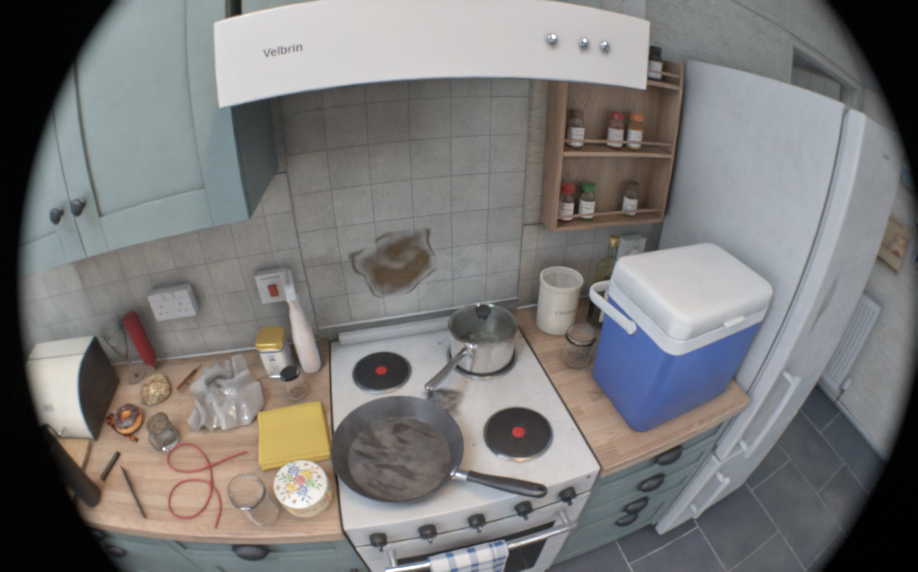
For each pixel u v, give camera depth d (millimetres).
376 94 844
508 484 678
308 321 1097
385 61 427
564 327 1155
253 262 959
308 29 378
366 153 911
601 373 974
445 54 442
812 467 1475
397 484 743
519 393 983
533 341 1147
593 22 459
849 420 1668
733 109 844
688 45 963
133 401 837
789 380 808
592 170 1104
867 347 1572
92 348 766
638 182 1168
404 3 394
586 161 1084
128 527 517
